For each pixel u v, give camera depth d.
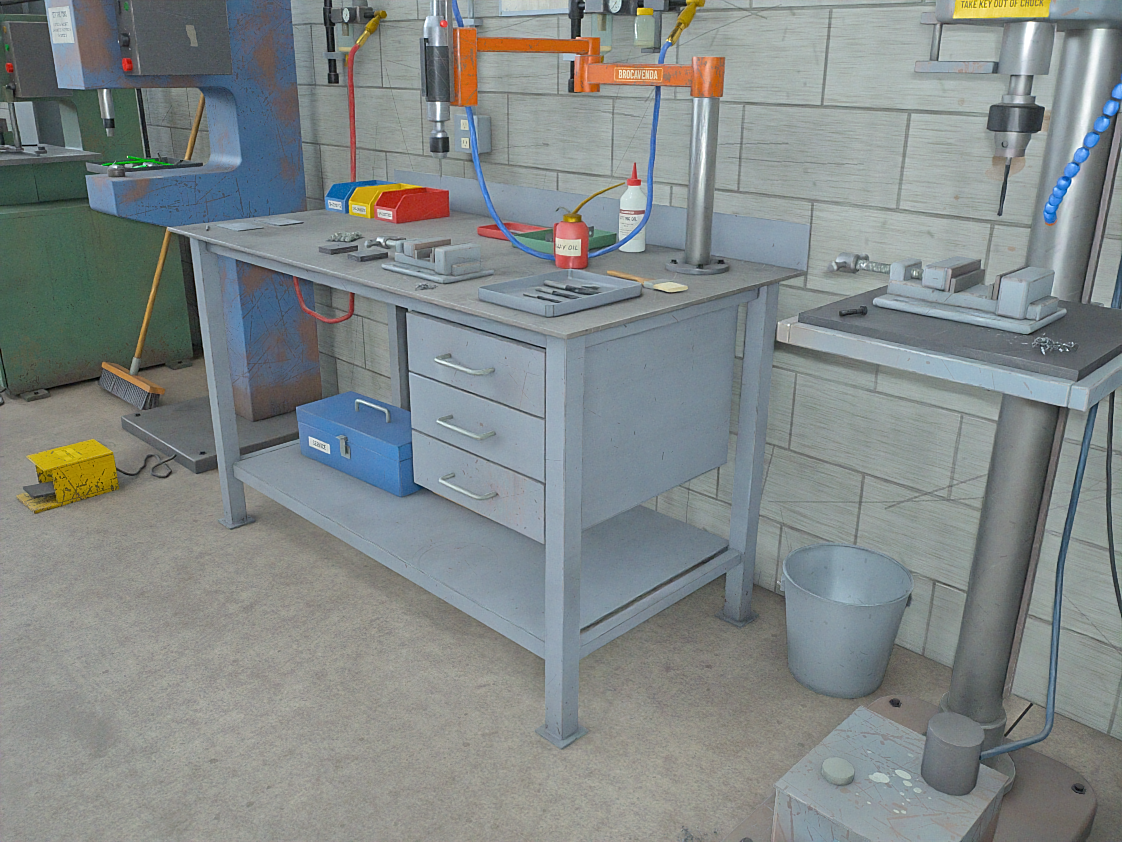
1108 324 1.270
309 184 3.620
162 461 3.272
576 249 2.096
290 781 1.856
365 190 2.839
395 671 2.195
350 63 2.954
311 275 2.250
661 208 2.355
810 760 1.580
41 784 1.840
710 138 2.011
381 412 2.785
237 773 1.876
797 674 2.160
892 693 2.133
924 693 2.133
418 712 2.058
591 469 1.902
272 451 2.893
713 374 2.129
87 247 3.960
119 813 1.772
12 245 3.757
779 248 2.151
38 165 3.969
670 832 1.742
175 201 3.132
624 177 2.547
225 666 2.206
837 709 2.079
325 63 3.362
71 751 1.929
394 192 2.765
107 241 4.012
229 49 3.013
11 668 2.189
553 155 2.708
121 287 4.100
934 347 1.188
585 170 2.637
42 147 3.782
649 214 2.252
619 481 1.978
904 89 1.973
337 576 2.595
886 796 1.503
